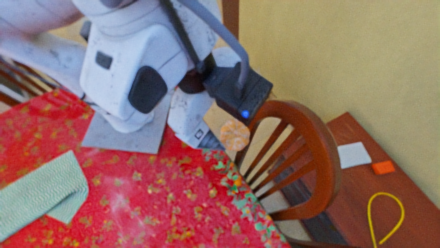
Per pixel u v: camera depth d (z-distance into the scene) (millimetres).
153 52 99
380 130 815
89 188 515
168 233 475
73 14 281
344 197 736
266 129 1441
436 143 652
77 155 549
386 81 690
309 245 550
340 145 814
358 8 647
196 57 114
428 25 519
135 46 95
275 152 400
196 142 215
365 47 693
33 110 602
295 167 782
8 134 572
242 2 1204
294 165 783
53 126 582
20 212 487
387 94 711
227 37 88
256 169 1329
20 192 508
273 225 480
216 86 146
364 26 660
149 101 115
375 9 606
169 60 108
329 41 809
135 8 84
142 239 470
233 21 1531
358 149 796
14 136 570
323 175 288
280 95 1383
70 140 565
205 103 184
